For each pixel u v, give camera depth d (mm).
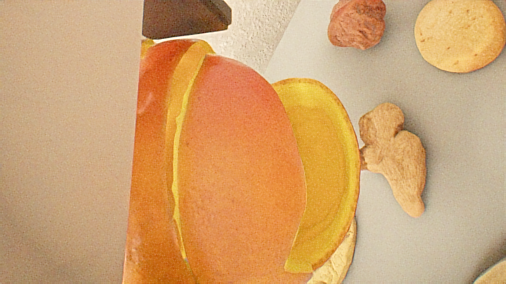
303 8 340
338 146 133
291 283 99
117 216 51
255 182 89
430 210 206
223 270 87
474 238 188
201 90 99
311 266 111
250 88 104
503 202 185
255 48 376
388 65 258
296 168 96
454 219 197
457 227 195
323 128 143
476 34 214
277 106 105
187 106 95
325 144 142
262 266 91
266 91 107
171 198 150
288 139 99
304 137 150
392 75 253
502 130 197
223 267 87
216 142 90
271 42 386
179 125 93
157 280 90
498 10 216
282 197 92
